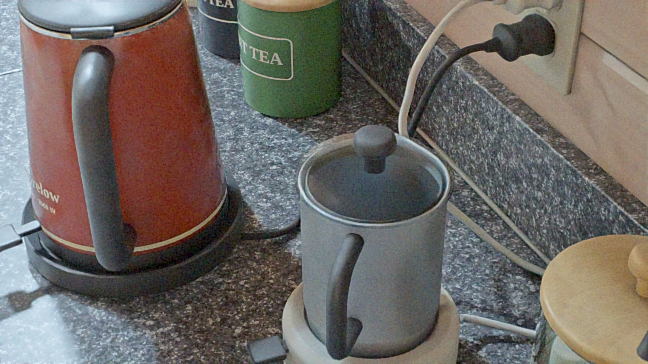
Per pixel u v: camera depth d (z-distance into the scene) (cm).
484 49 76.6
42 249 82.3
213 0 107.3
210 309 79.2
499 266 83.0
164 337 76.8
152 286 79.9
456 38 92.6
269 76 98.5
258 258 84.1
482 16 87.5
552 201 80.6
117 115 73.3
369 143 62.8
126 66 71.8
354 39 108.1
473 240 85.7
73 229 78.6
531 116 82.4
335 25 97.8
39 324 78.0
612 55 73.7
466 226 87.2
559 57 77.7
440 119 94.7
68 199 77.3
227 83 106.6
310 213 64.1
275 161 95.2
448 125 93.5
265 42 96.5
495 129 85.9
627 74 72.0
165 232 79.2
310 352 69.1
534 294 80.3
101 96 66.6
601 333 54.1
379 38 102.4
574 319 55.1
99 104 66.4
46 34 71.0
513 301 79.7
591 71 75.4
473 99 88.0
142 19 71.0
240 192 87.6
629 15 69.9
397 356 68.5
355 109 102.4
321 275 66.0
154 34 72.1
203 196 80.7
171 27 73.3
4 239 79.8
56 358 75.2
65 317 78.6
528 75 83.3
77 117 66.2
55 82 72.6
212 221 82.7
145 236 78.6
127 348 75.9
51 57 71.7
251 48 98.1
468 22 89.9
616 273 57.6
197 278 81.8
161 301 80.0
